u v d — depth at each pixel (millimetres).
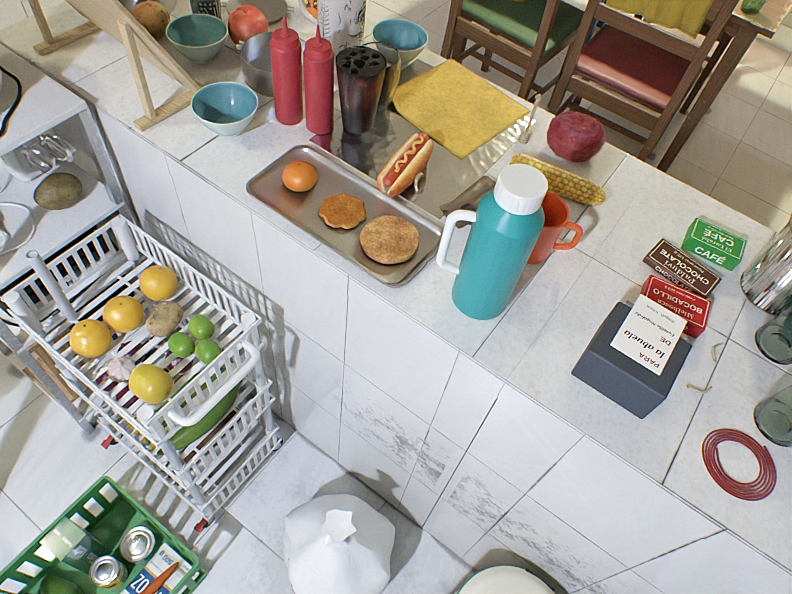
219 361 1068
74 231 1223
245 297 1285
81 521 1539
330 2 1161
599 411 849
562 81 2172
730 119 2823
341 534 1231
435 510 1451
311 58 985
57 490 1575
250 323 1102
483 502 1228
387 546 1421
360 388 1226
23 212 1238
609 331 837
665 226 1072
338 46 1236
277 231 990
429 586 1538
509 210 733
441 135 1145
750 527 775
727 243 1022
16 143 1004
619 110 2129
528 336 908
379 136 1128
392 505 1646
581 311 945
